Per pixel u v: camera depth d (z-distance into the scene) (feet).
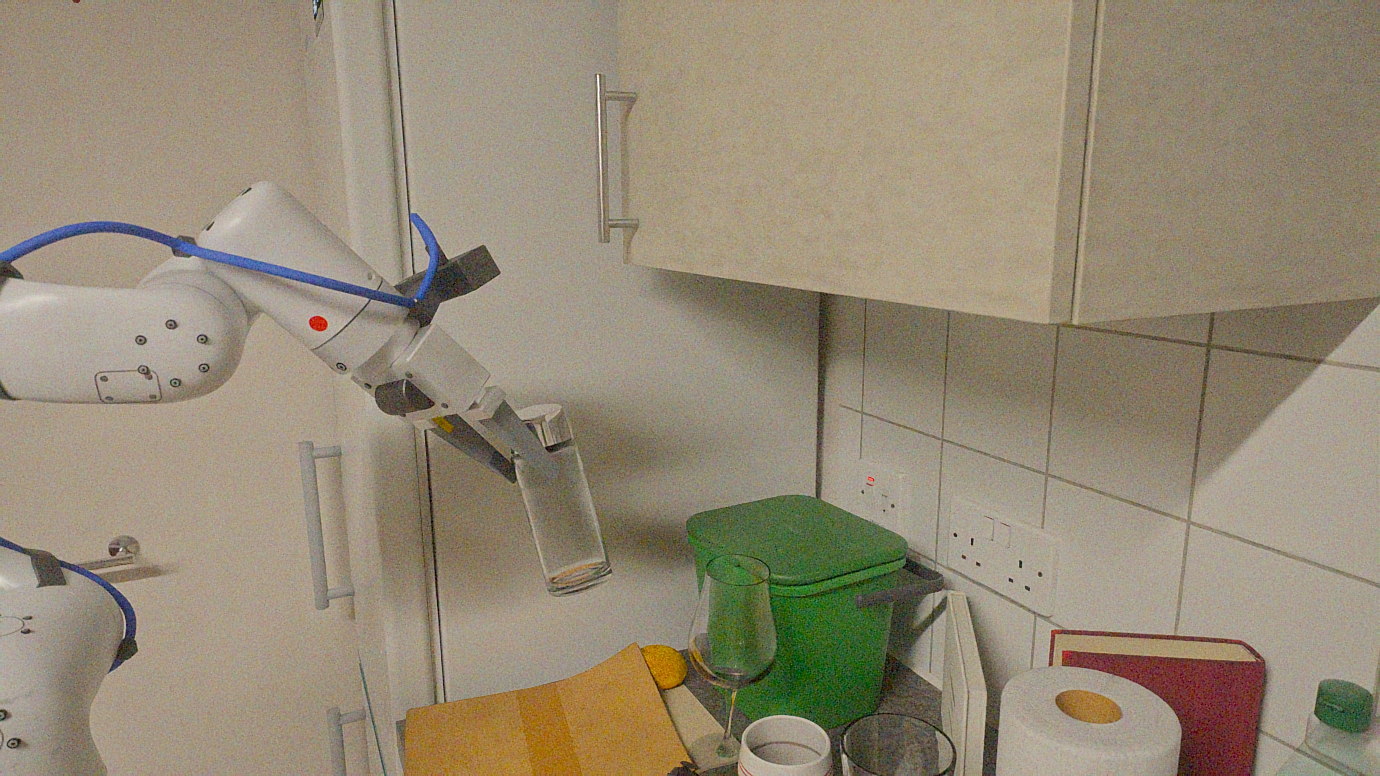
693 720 3.179
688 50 2.566
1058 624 2.853
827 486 4.028
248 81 4.320
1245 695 2.178
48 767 1.826
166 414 4.424
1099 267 1.505
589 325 3.355
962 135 1.615
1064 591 2.818
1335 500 2.062
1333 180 1.759
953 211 1.655
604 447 3.477
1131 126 1.477
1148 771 1.796
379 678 3.702
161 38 4.132
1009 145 1.517
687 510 3.701
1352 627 2.056
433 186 3.011
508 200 3.133
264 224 1.902
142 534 4.475
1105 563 2.665
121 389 1.751
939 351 3.235
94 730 4.541
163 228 4.274
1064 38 1.395
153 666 4.610
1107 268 1.514
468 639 3.369
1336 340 2.027
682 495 3.677
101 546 4.403
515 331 3.231
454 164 3.028
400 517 3.167
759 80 2.230
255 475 4.661
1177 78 1.506
